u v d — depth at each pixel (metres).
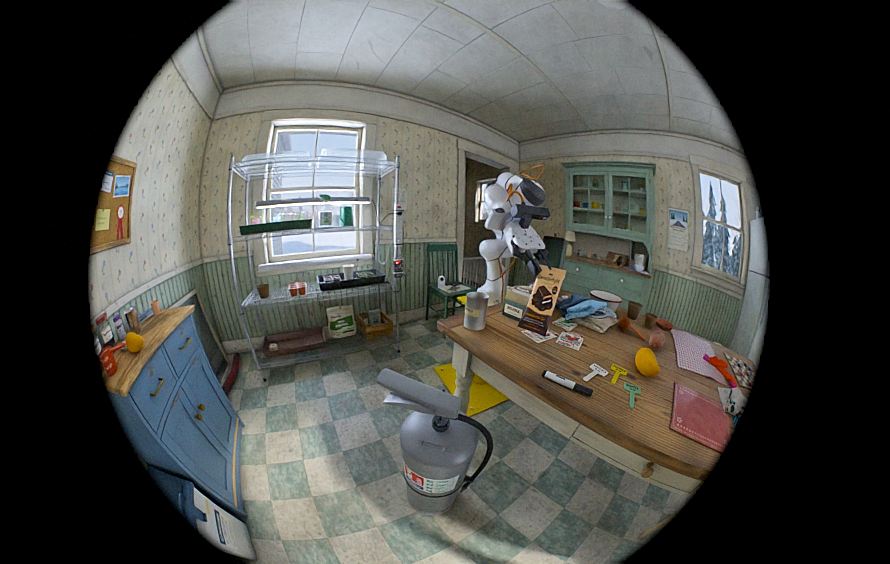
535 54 0.792
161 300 0.475
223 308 1.238
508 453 0.790
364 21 0.562
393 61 1.082
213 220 1.054
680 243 1.036
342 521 0.394
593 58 0.549
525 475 0.637
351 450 0.797
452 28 0.686
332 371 1.419
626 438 0.187
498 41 0.757
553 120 1.767
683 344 0.358
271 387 1.103
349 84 1.320
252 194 1.220
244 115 0.916
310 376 1.318
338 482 0.594
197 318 0.867
